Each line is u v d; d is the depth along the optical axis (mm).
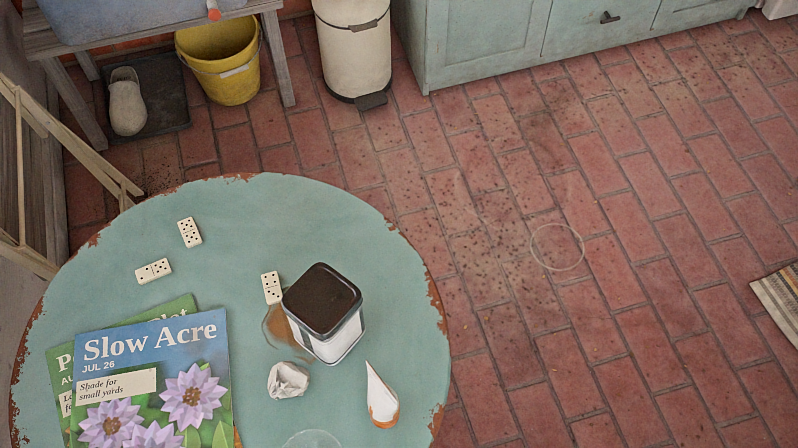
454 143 2043
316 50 2234
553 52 2108
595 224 1899
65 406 940
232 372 966
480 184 1969
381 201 1945
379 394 844
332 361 955
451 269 1837
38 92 1996
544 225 1899
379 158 2019
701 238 1876
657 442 1607
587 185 1964
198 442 909
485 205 1935
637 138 2044
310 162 2015
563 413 1645
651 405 1650
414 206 1936
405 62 2204
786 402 1650
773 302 1769
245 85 2062
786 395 1658
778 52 2207
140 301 1022
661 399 1657
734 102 2105
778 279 1800
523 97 2126
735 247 1858
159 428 919
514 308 1779
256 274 1041
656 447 1604
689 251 1854
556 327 1753
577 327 1750
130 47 2217
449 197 1948
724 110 2090
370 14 1852
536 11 1941
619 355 1715
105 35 1707
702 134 2050
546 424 1631
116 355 970
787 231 1881
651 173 1980
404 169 1999
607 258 1846
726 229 1886
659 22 2136
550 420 1635
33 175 1466
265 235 1075
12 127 1436
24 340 994
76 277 1043
